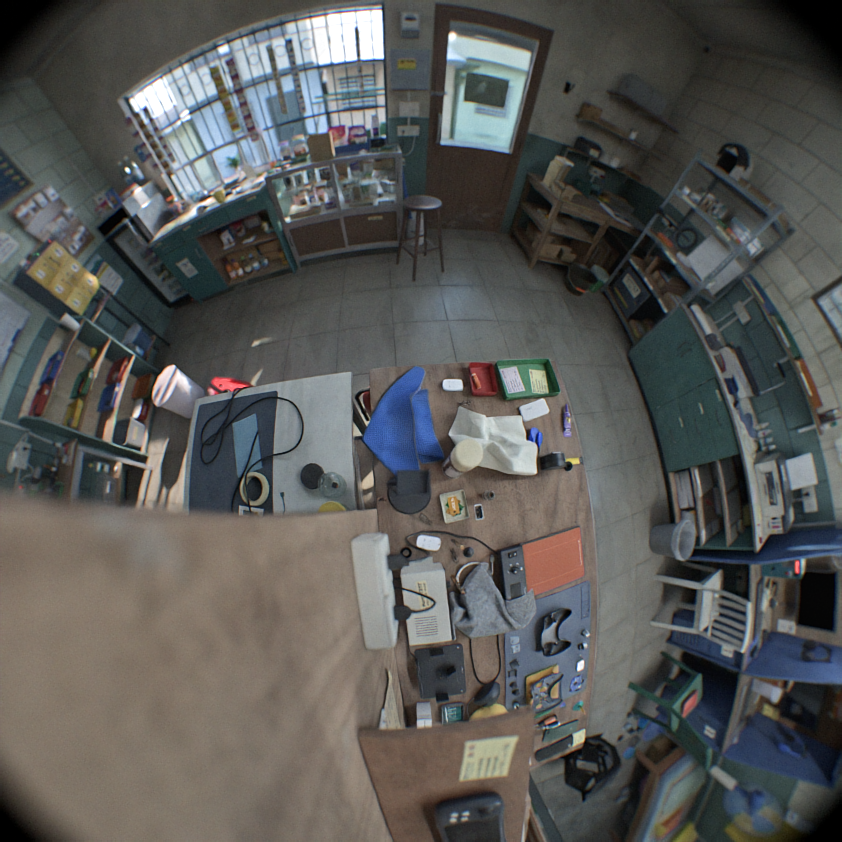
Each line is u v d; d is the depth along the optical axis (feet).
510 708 1.362
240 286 6.034
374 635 0.901
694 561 3.771
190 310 5.916
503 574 1.753
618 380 5.365
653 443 4.850
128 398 4.255
